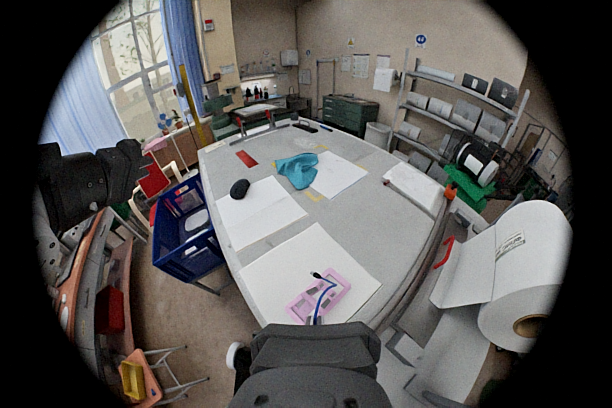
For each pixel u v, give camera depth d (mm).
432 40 670
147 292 829
